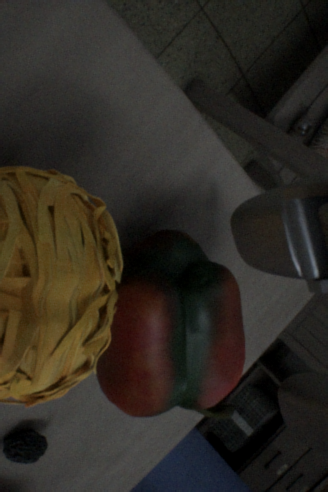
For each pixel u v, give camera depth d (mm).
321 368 2496
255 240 125
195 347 204
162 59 1158
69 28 149
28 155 169
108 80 172
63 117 169
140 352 196
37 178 137
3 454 281
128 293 192
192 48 1195
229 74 1340
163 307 189
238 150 1587
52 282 121
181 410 431
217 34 1218
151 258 204
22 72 148
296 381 142
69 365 132
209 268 204
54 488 364
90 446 355
